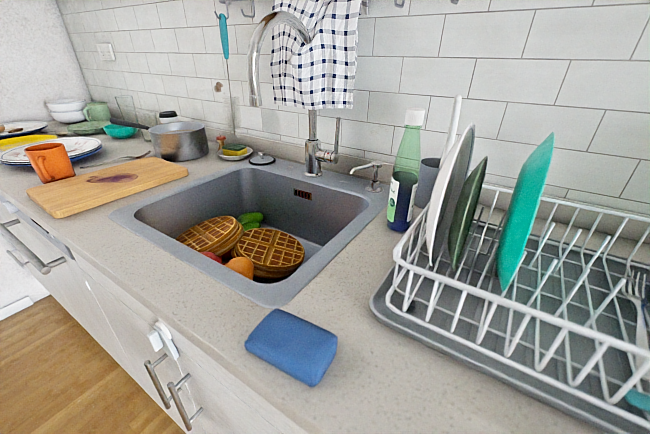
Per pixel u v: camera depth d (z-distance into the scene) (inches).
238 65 36.15
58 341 55.16
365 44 26.88
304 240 34.96
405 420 11.34
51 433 42.01
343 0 24.15
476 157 25.69
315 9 25.54
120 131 44.82
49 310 61.66
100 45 50.87
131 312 25.59
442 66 24.25
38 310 61.66
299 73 27.35
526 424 11.23
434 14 23.08
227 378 18.50
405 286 17.44
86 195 26.92
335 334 14.74
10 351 53.33
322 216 32.14
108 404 45.44
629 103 19.28
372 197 28.06
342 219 30.75
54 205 25.21
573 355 13.54
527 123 22.70
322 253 20.40
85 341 55.17
